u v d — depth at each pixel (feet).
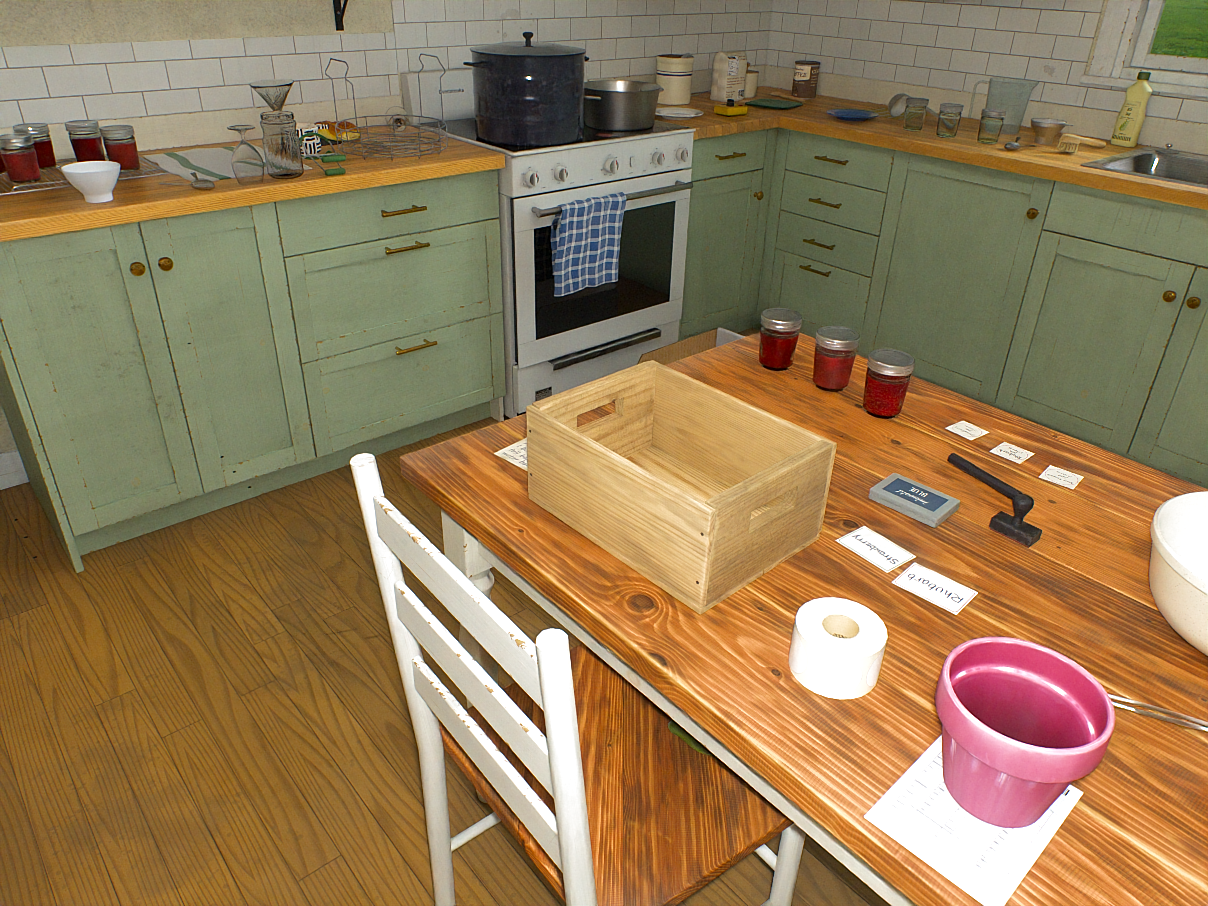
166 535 7.938
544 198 8.800
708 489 4.128
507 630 2.650
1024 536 3.817
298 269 7.654
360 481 3.235
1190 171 8.980
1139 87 9.237
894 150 9.869
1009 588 3.579
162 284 6.973
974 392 10.019
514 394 9.711
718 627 3.331
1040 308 9.154
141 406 7.266
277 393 8.013
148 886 4.996
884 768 2.770
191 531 8.000
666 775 3.929
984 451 4.572
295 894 4.974
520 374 9.556
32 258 6.328
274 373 7.917
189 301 7.186
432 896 4.982
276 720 6.082
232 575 7.460
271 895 4.965
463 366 9.275
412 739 5.963
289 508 8.361
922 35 11.129
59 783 5.589
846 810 2.631
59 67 7.530
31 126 7.029
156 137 8.184
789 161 10.997
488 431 4.638
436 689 3.591
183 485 7.745
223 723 6.048
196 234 6.993
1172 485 4.316
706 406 4.078
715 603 3.435
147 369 7.155
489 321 9.233
